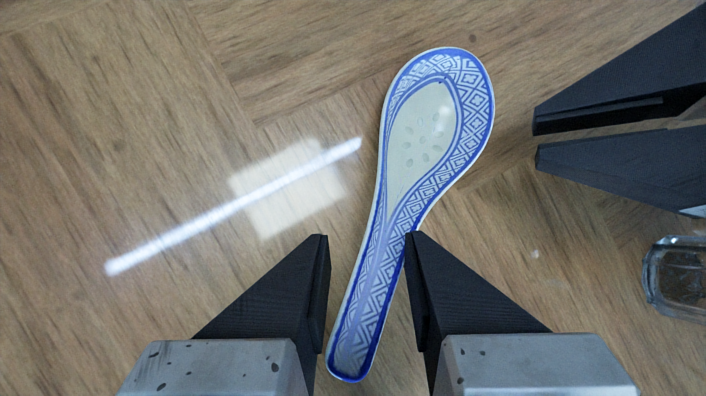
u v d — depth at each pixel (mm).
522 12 155
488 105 127
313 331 75
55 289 107
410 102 133
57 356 106
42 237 107
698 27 81
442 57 125
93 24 114
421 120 136
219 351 55
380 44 138
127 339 110
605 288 157
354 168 132
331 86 132
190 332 115
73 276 108
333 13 134
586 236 156
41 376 104
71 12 113
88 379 107
